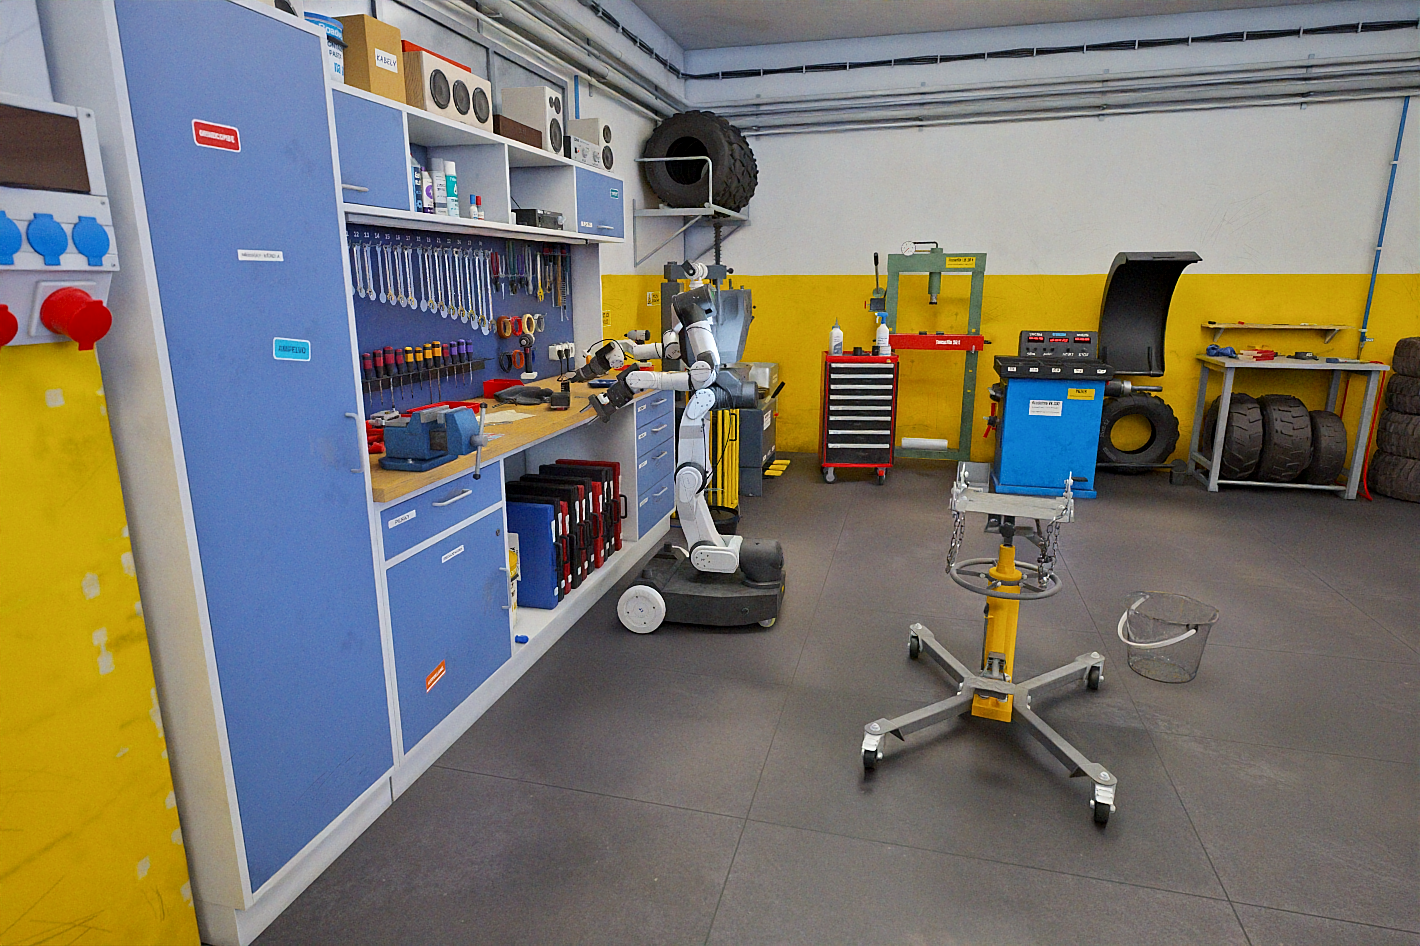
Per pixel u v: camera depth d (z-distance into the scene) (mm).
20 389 1334
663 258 6243
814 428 6866
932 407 6576
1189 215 5810
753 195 6241
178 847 1683
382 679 2176
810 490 5699
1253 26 5466
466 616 2574
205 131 1546
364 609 2087
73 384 1417
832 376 5633
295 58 1753
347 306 1958
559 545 3258
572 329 4618
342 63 2382
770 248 6622
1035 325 6238
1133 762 2501
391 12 2968
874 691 2933
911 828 2204
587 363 3699
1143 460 6026
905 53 6045
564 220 3747
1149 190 5839
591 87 4724
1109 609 3652
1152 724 2713
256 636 1744
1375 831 2189
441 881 2013
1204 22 5531
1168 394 6108
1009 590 2595
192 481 1566
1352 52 5361
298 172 1780
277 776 1827
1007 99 5941
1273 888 1985
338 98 2252
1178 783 2397
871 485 5833
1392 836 2169
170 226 1488
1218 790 2364
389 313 3027
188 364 1542
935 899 1952
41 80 1337
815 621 3530
